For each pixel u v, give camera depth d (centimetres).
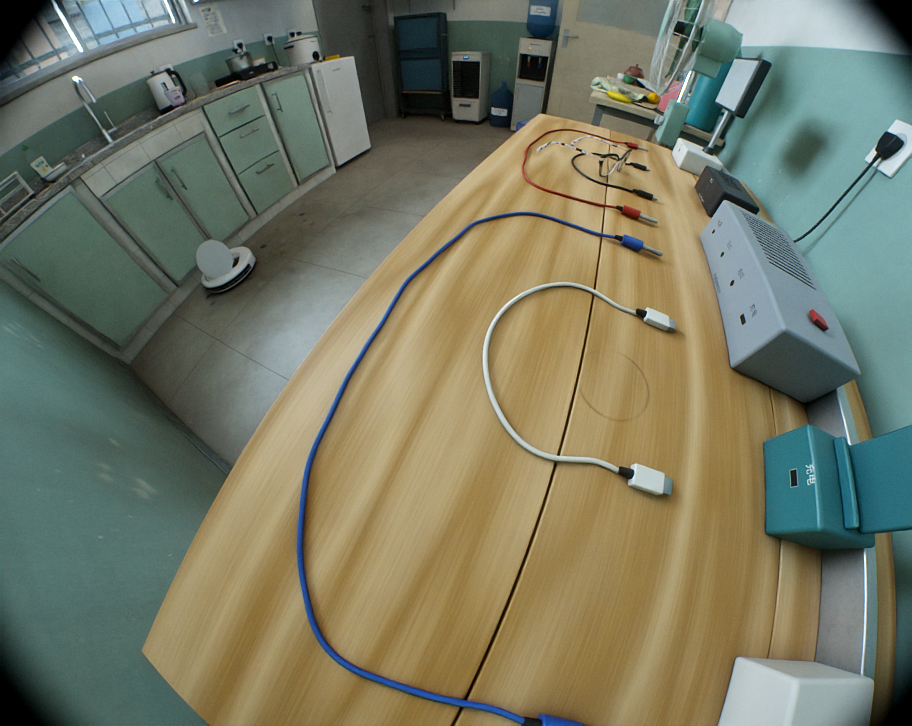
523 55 185.4
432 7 176.4
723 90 36.1
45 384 29.2
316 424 19.2
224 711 8.8
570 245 29.6
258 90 105.4
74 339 64.2
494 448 18.5
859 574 8.7
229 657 10.7
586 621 12.8
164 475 42.2
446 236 30.0
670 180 43.9
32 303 50.9
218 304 121.0
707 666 10.3
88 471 23.9
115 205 71.3
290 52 120.8
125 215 77.2
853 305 23.6
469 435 18.9
